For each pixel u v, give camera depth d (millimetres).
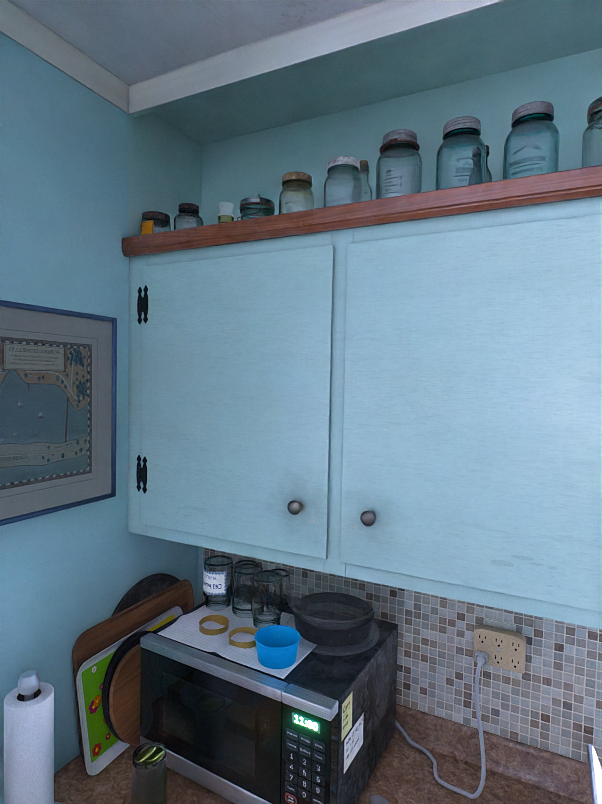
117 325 1307
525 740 1205
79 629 1233
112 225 1280
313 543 1097
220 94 1306
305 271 1086
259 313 1142
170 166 1464
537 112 931
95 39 1102
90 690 1208
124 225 1316
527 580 904
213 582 1337
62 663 1193
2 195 1024
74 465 1183
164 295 1266
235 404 1179
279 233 1102
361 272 1029
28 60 1063
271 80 1241
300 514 1109
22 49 1051
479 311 928
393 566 1017
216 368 1200
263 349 1140
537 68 1157
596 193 833
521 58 1140
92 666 1221
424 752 1268
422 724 1302
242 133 1511
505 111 1190
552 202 872
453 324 950
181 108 1378
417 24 969
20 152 1055
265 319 1135
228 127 1477
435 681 1299
